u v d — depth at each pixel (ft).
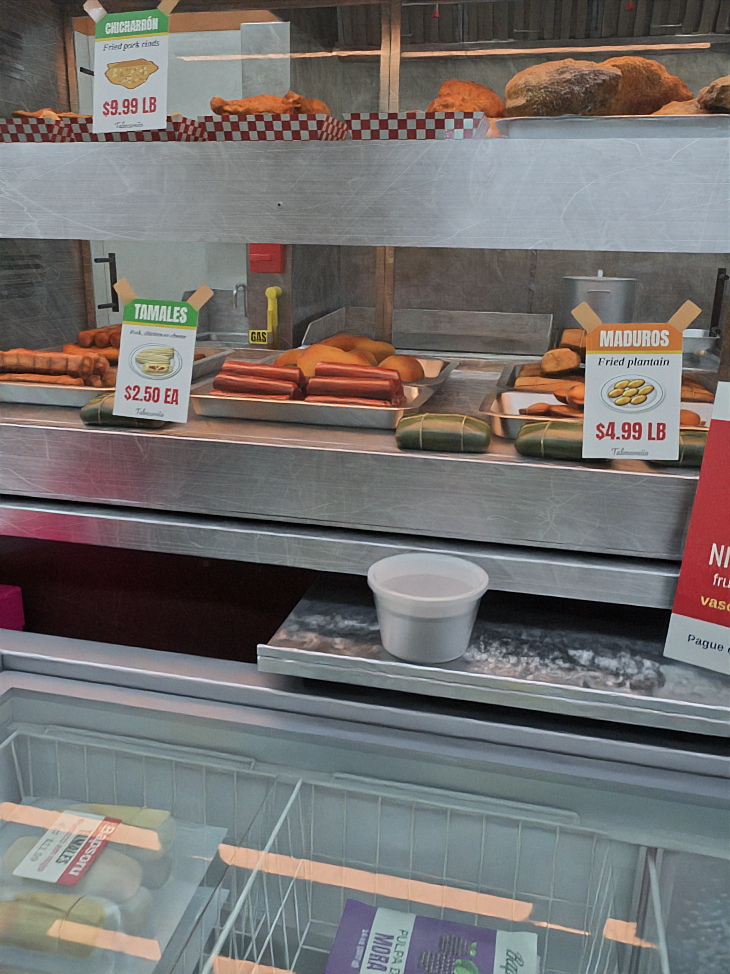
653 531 2.826
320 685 2.803
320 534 3.094
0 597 3.634
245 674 2.864
